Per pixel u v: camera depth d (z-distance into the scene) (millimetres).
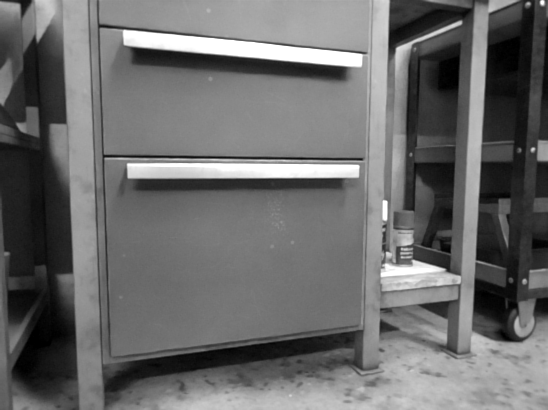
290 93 829
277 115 825
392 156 1345
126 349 775
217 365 1005
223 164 800
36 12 1078
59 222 1142
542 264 1231
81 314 761
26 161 1103
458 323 1048
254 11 791
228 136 798
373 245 945
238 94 796
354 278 916
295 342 1140
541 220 1710
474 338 1174
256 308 850
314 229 874
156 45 710
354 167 852
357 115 881
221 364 1011
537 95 1025
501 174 1620
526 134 1029
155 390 891
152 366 998
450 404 845
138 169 719
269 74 812
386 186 1348
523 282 1067
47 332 1103
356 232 907
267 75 811
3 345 685
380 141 925
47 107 1106
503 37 1175
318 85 846
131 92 736
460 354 1058
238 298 835
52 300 1155
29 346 1105
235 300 834
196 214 793
